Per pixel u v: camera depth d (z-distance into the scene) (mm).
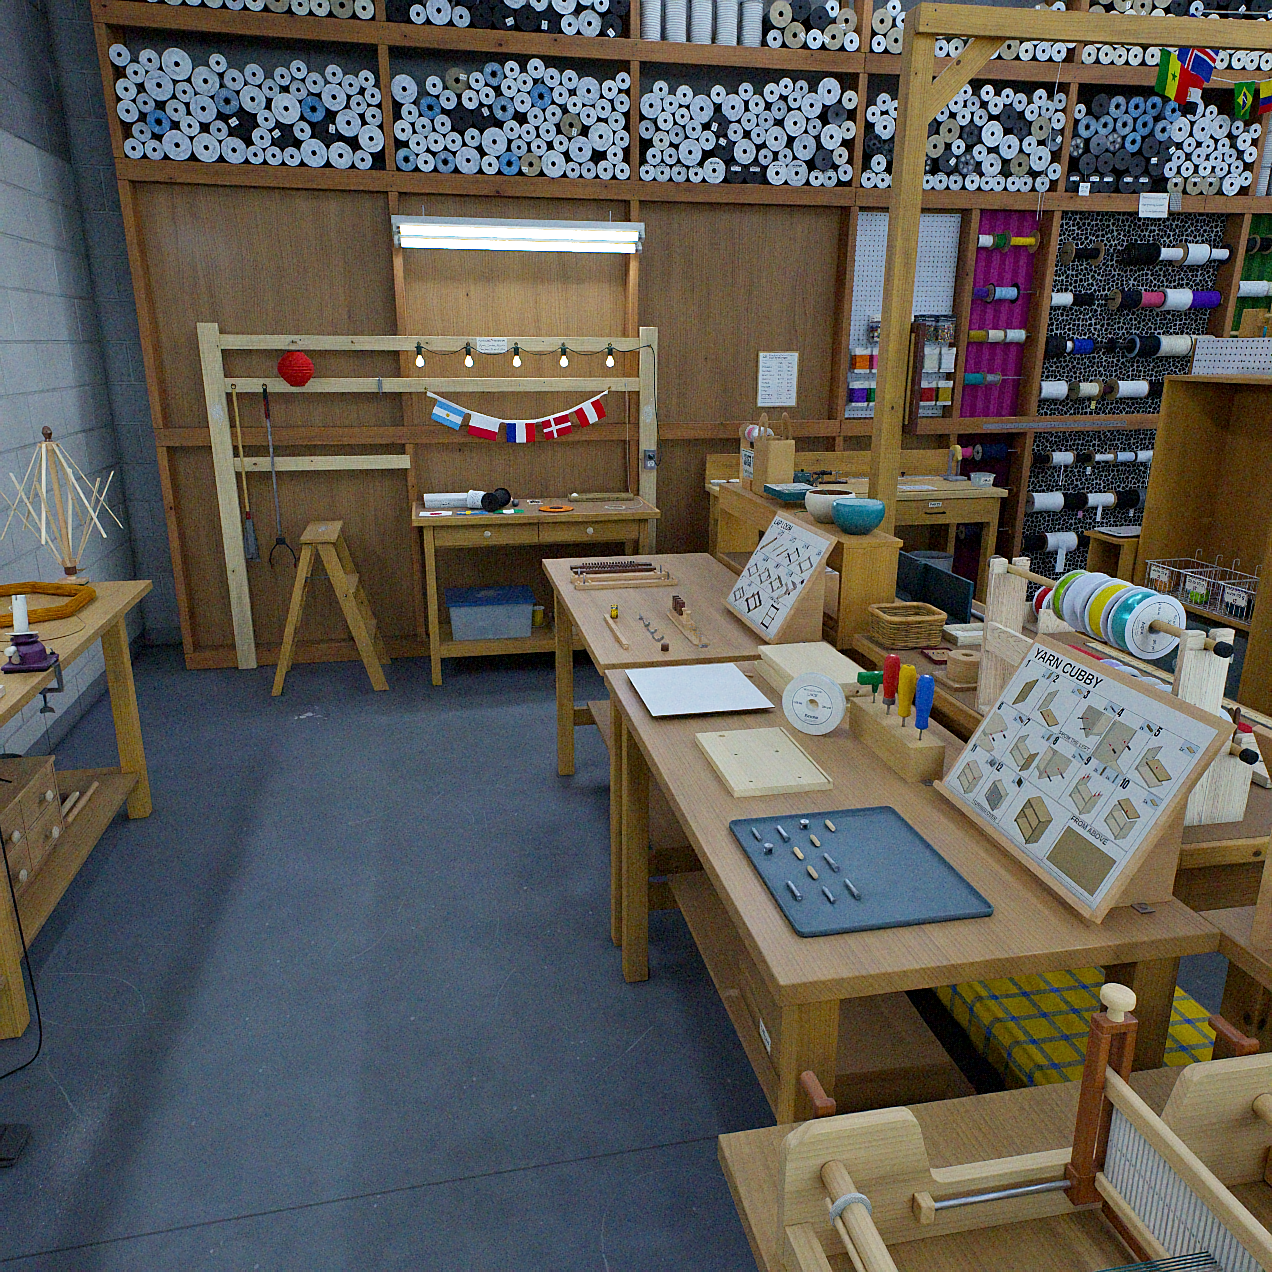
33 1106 2260
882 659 2504
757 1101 2264
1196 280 5867
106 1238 1933
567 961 2764
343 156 4687
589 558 3782
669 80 5327
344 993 2631
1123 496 6044
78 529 4629
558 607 3741
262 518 5178
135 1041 2460
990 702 2113
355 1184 2045
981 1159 1169
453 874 3210
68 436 4586
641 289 5242
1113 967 1487
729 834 1669
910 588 3218
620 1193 2023
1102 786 1488
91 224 4979
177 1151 2131
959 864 1578
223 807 3670
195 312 4850
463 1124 2197
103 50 4381
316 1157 2112
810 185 5174
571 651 3801
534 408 5301
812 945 1365
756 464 3522
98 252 5018
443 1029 2494
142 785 3559
